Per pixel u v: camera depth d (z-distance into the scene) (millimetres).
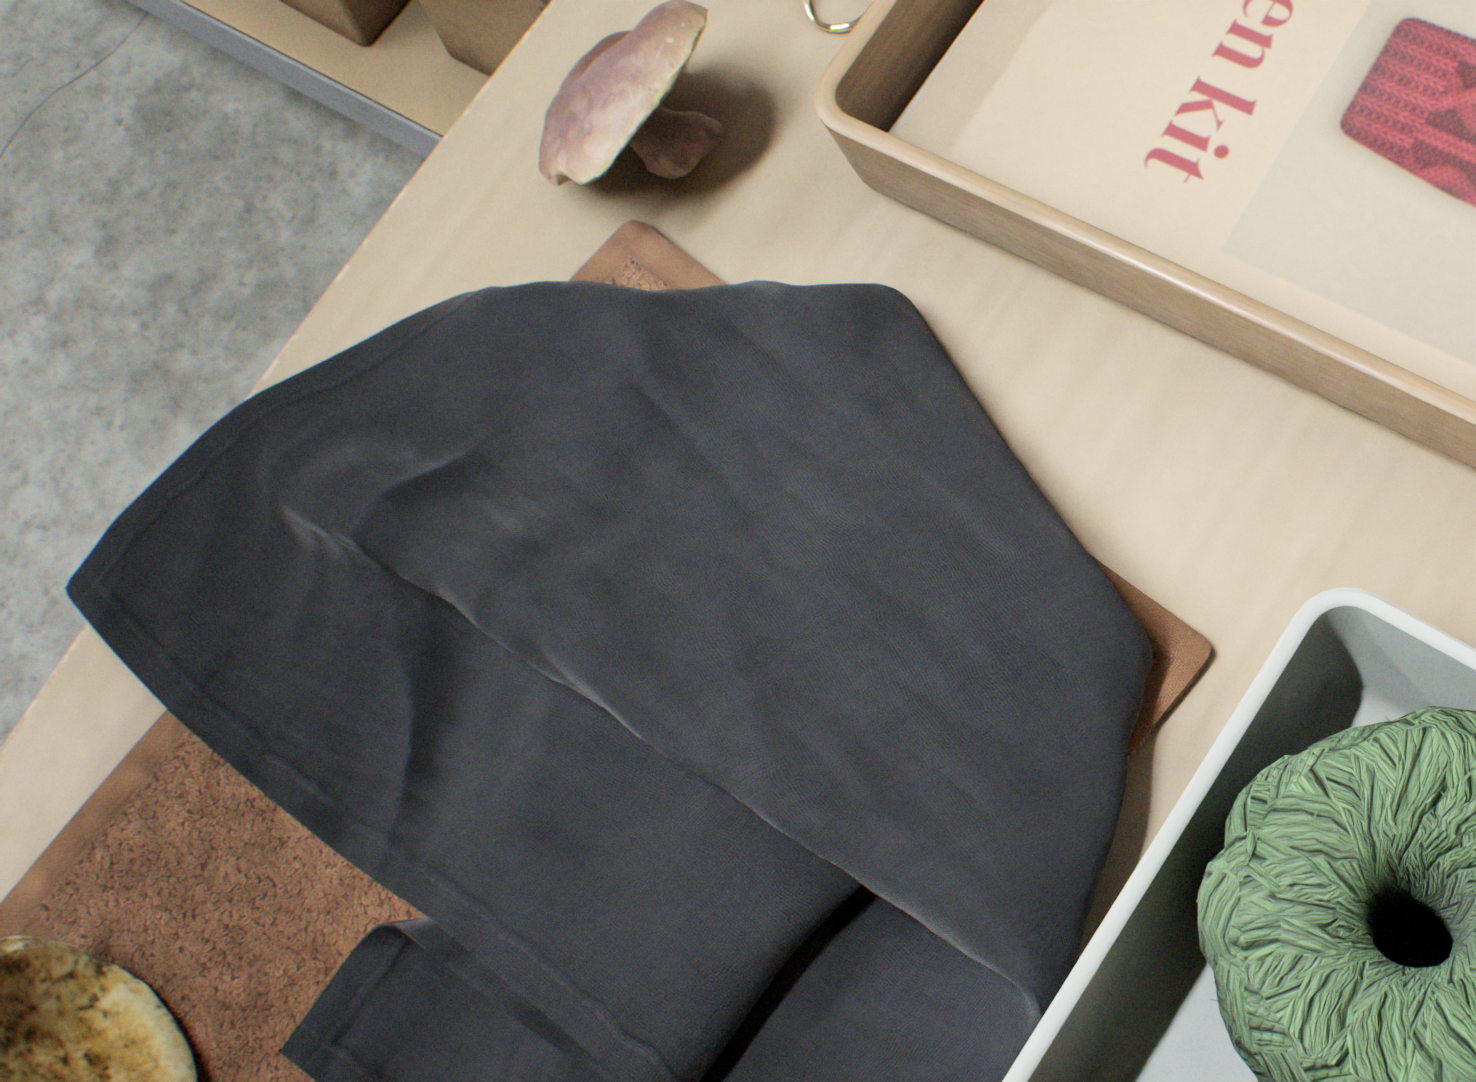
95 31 1584
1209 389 564
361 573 537
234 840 519
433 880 501
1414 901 489
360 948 507
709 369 547
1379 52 585
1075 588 519
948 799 499
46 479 1464
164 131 1555
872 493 525
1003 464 535
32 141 1552
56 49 1579
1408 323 560
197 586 538
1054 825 503
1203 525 552
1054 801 506
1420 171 574
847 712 504
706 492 534
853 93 560
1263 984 458
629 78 541
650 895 495
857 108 565
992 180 543
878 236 577
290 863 517
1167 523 552
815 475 530
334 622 535
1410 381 527
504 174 582
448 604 534
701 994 490
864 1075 502
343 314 568
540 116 588
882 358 545
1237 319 536
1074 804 507
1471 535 553
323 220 1531
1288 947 459
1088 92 580
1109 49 584
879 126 576
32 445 1472
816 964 509
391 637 534
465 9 1329
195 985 507
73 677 535
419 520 520
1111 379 565
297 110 1561
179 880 515
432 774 521
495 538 519
